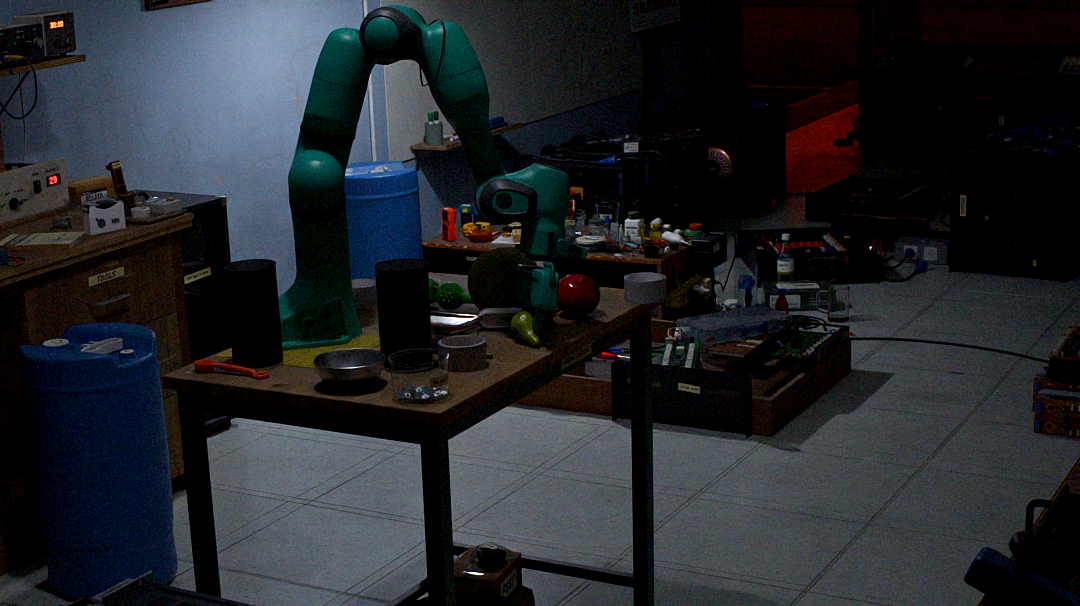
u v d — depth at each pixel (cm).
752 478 504.7
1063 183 706.2
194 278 561.6
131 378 433.1
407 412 309.1
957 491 483.0
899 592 420.4
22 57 478.9
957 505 472.8
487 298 360.3
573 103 860.5
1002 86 932.6
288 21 659.9
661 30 927.6
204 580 351.2
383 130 722.8
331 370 318.3
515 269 356.8
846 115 1177.5
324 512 500.9
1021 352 609.8
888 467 505.7
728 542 459.2
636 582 396.7
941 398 565.0
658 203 770.6
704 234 658.8
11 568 471.8
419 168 749.3
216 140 632.1
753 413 540.1
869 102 1045.8
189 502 347.5
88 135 575.7
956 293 695.4
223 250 569.5
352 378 318.3
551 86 839.6
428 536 316.3
